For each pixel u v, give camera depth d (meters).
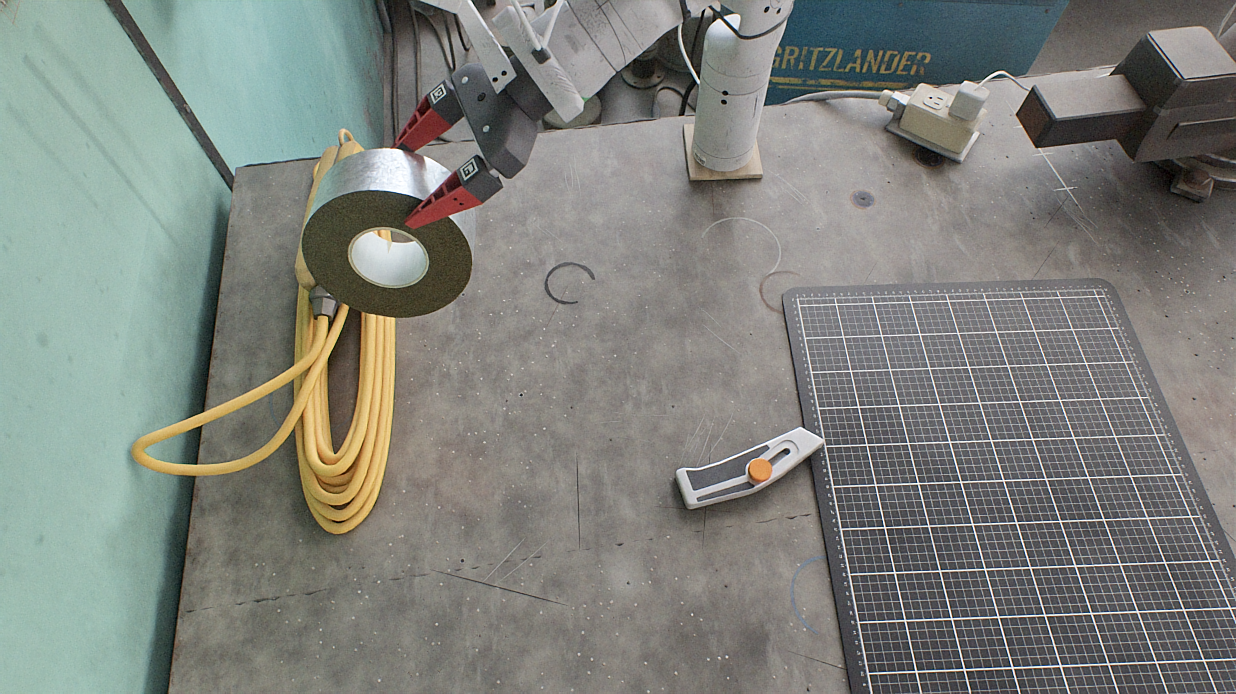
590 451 0.891
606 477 0.875
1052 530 0.839
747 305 0.993
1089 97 1.028
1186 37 1.003
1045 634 0.784
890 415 0.910
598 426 0.907
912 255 1.034
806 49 1.884
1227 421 0.908
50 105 0.751
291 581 0.816
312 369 0.884
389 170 0.642
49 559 0.663
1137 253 1.034
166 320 0.919
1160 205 1.077
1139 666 0.768
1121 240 1.046
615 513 0.853
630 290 1.006
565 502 0.860
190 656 0.779
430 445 0.895
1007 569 0.817
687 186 1.097
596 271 1.022
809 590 0.810
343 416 0.915
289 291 1.007
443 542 0.837
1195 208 1.074
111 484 0.766
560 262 1.030
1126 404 0.916
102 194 0.820
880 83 1.958
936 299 0.993
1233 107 1.010
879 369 0.941
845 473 0.873
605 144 1.139
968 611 0.796
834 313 0.983
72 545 0.695
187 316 0.973
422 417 0.913
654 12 0.573
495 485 0.870
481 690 0.762
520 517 0.851
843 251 1.037
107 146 0.843
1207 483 0.869
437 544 0.836
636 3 0.564
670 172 1.111
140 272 0.875
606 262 1.029
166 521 0.858
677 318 0.983
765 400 0.924
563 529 0.844
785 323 0.979
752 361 0.951
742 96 0.977
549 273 1.020
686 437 0.899
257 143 1.307
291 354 0.958
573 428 0.906
